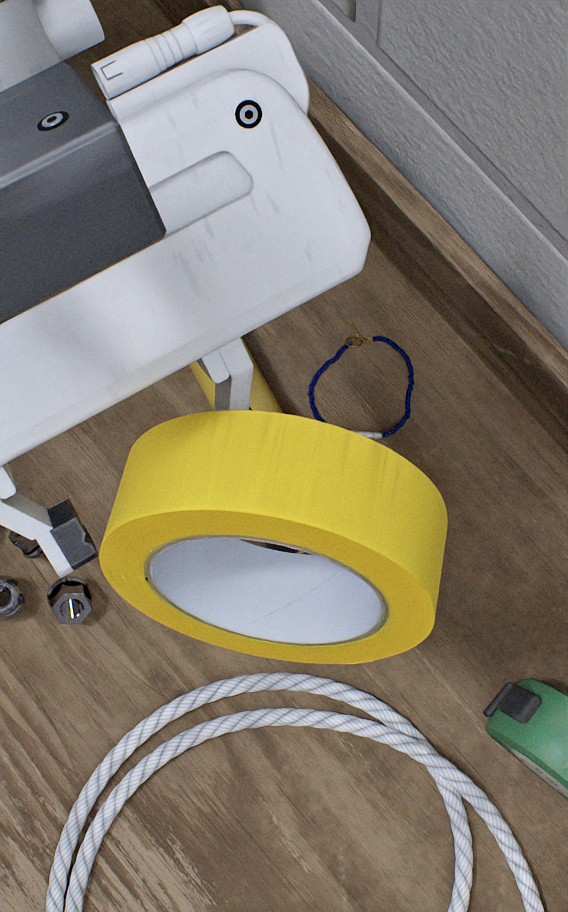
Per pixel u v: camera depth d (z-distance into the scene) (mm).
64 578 672
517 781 664
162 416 709
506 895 652
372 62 599
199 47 372
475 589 686
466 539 692
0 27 331
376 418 707
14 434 378
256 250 383
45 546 402
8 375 372
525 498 696
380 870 656
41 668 680
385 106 624
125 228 286
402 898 653
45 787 667
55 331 373
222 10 371
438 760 648
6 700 677
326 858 658
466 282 642
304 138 376
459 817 651
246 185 378
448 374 712
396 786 665
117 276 373
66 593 663
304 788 665
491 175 579
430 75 557
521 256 614
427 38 534
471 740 669
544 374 640
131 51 367
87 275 289
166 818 663
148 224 288
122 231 286
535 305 643
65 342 374
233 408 406
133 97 371
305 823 661
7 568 692
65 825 656
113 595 688
